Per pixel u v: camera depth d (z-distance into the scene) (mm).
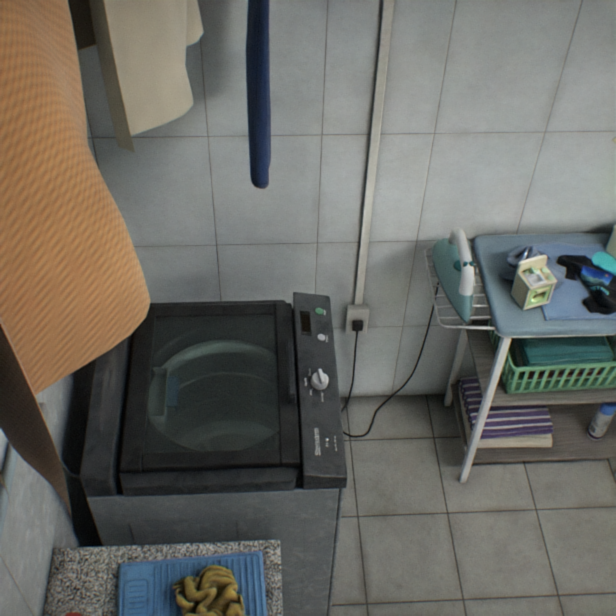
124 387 2047
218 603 1777
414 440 3046
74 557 1875
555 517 2855
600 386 2620
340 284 2707
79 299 523
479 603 2650
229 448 2506
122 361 2062
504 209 2503
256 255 2589
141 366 2082
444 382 3133
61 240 485
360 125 2250
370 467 2967
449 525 2826
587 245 2523
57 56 474
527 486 2932
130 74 910
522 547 2780
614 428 2934
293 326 2215
